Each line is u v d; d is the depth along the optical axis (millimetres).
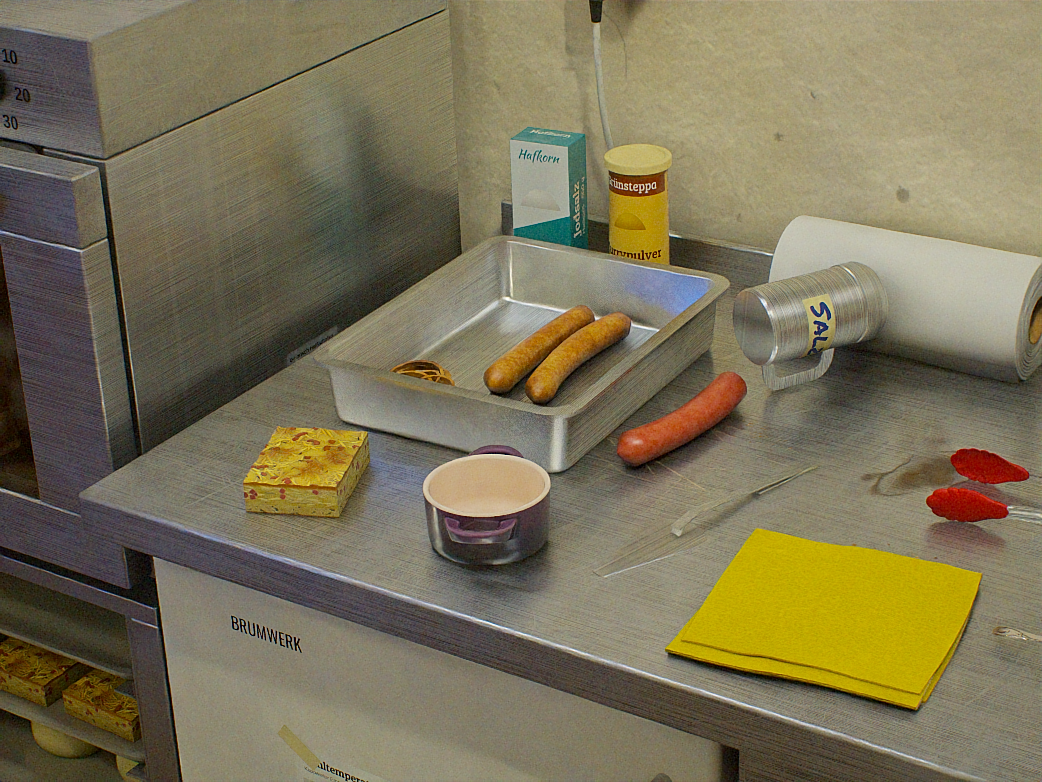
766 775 1493
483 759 1675
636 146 2071
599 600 1581
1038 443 1780
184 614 1810
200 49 1826
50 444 1877
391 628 1616
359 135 2049
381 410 1826
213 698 1834
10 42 1761
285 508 1714
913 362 1931
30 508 1930
